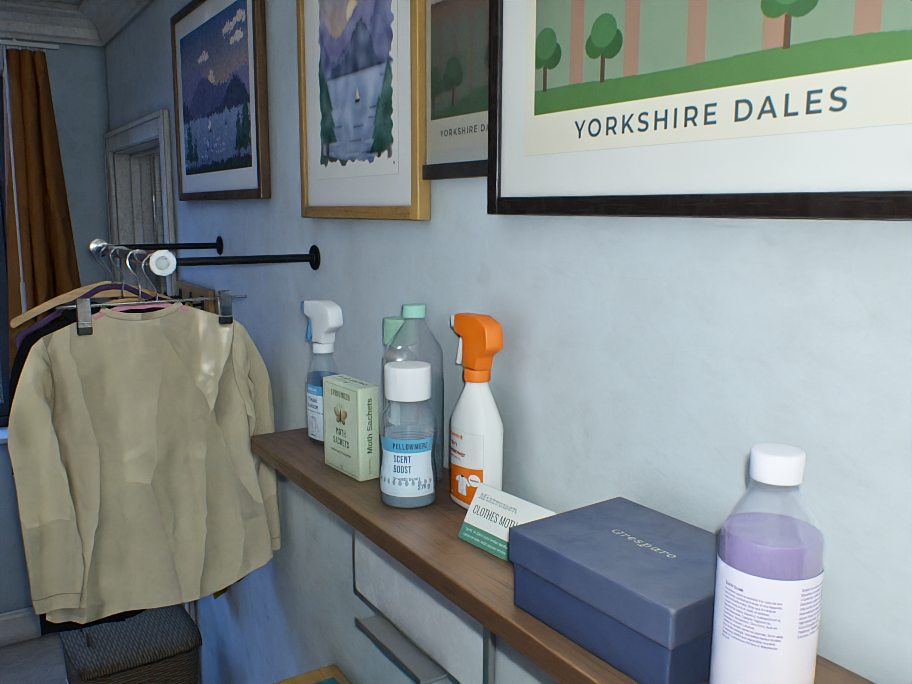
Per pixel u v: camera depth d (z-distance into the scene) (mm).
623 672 690
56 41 3151
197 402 1717
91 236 3331
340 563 1635
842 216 644
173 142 2461
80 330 1427
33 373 1534
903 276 630
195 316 1691
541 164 967
